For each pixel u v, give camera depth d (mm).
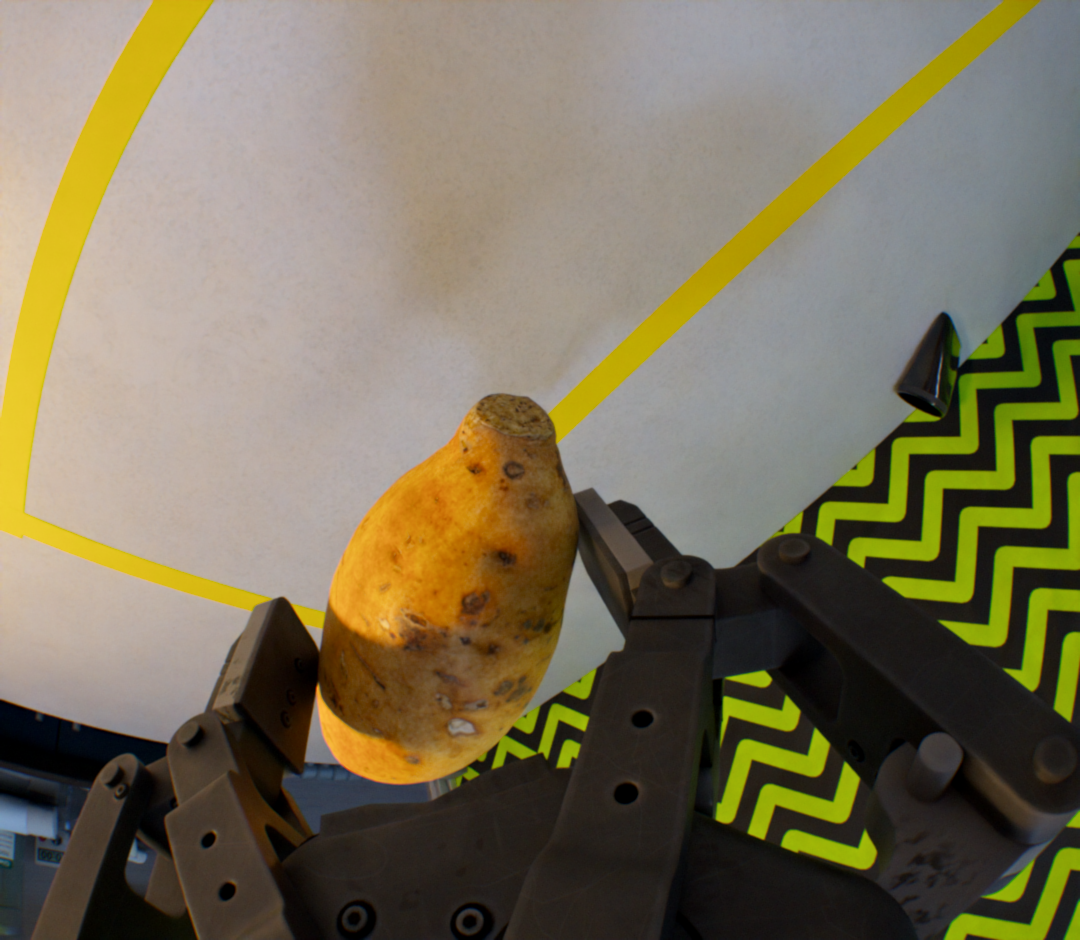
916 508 495
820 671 74
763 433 455
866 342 416
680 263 304
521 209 251
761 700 535
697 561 80
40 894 467
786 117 250
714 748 64
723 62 219
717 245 303
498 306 287
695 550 560
